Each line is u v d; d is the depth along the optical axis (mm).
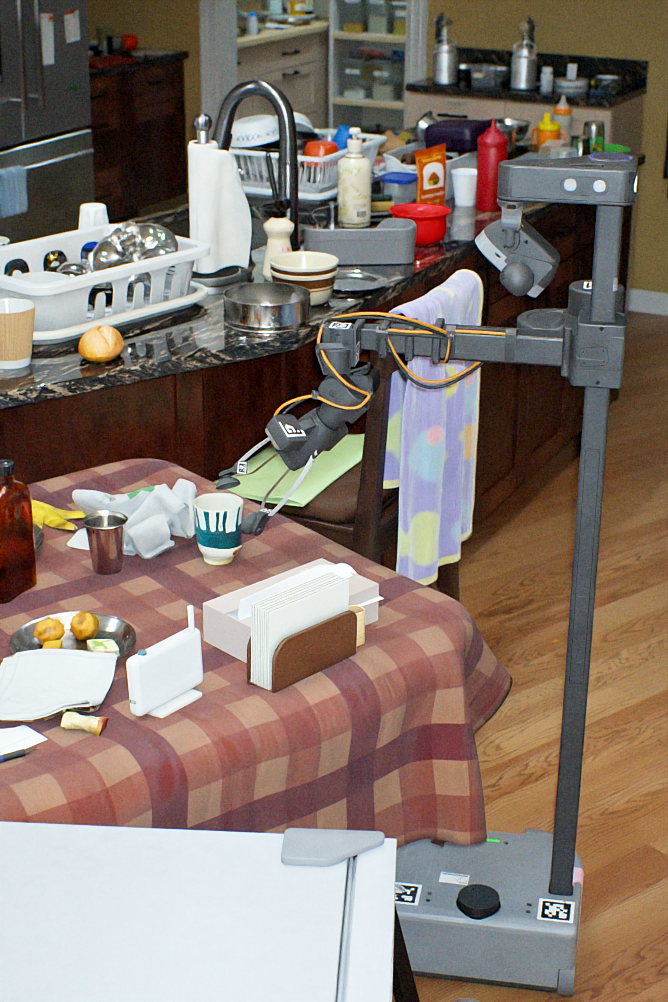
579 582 2584
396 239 3749
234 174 3537
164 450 3465
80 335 3216
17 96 6170
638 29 6451
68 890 1643
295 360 3814
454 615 2444
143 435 3422
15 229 6309
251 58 8077
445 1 6778
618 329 2402
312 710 2211
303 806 2235
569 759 2704
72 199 6601
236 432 3642
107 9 7536
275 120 4480
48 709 2141
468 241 3997
